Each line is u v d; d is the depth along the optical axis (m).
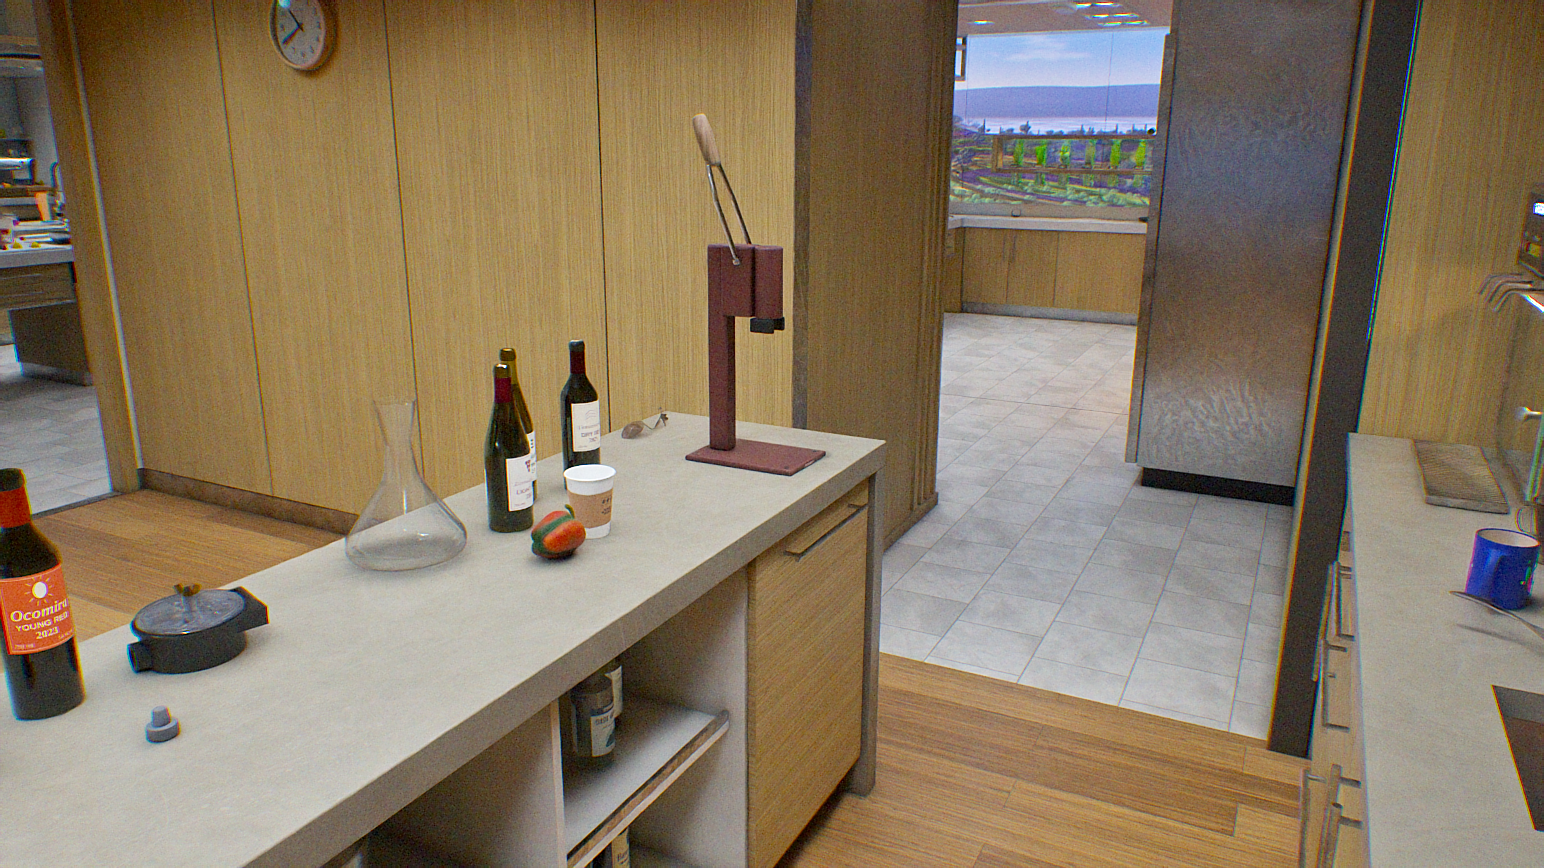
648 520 1.957
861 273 3.718
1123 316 9.739
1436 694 1.347
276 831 1.069
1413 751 1.220
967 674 3.301
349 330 4.160
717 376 2.321
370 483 4.307
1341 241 2.540
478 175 3.692
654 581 1.684
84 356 7.043
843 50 3.359
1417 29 2.393
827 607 2.325
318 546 4.323
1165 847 2.491
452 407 4.001
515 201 3.644
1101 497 4.968
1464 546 1.847
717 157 2.220
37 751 1.208
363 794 1.148
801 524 2.108
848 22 3.367
